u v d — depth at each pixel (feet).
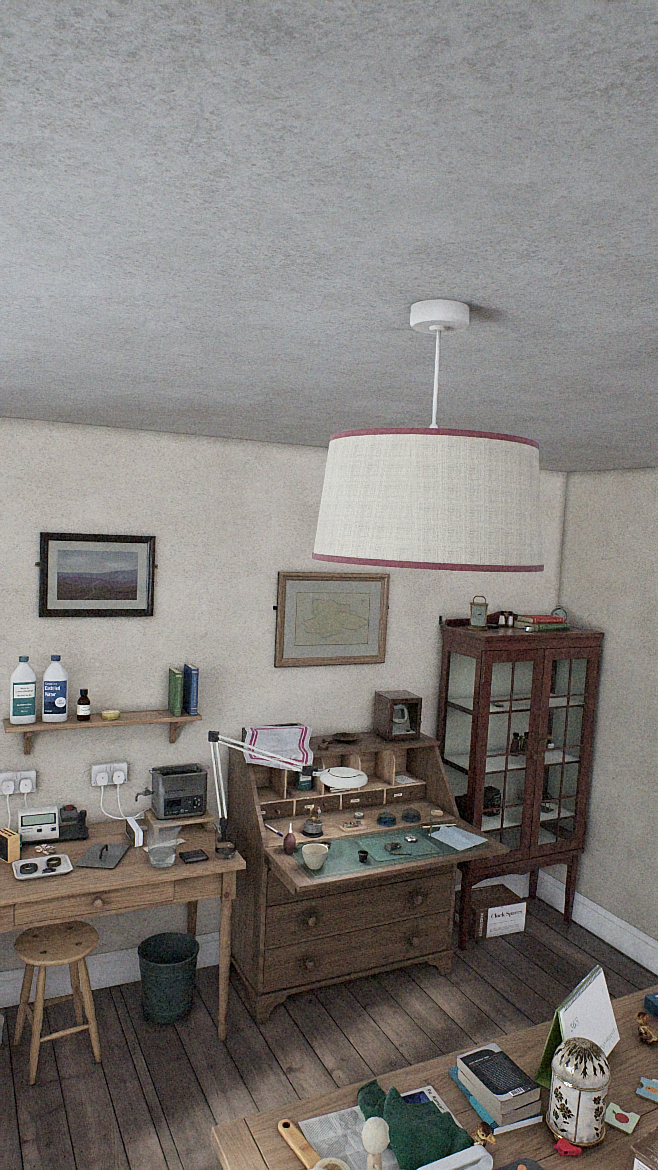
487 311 4.080
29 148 2.454
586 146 2.282
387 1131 4.612
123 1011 10.221
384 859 9.759
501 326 4.361
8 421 9.579
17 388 7.307
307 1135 5.216
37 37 1.860
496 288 3.687
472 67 1.917
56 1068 9.042
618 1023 6.618
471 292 3.771
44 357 5.806
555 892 13.742
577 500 13.457
